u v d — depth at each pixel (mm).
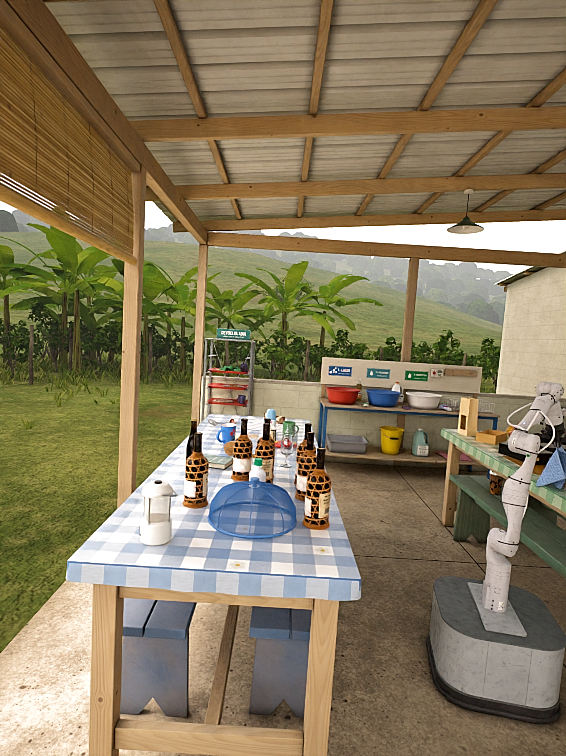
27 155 1593
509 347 7534
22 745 1492
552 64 2357
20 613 2167
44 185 1706
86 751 1485
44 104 1697
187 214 3995
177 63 2178
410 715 1712
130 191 2655
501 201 4806
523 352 7087
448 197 4620
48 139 1722
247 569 1237
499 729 1673
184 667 1621
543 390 2015
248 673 1873
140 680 1626
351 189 3859
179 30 2059
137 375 2866
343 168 3730
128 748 1368
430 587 2634
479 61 2314
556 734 1667
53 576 2502
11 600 2313
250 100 2625
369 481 4588
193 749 1367
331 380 5124
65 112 1874
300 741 1362
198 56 2209
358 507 3843
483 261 5024
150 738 1364
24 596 2303
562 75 2410
